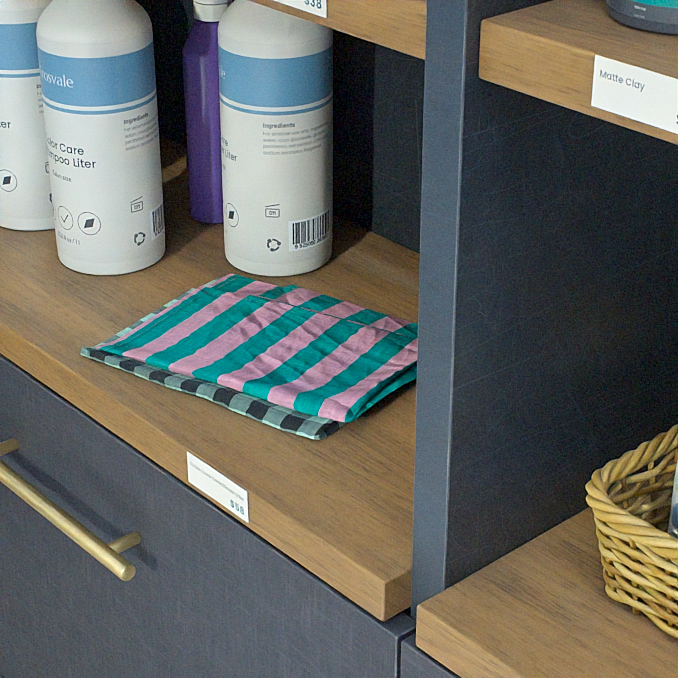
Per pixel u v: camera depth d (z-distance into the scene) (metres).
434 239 0.742
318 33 1.092
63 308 1.123
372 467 0.935
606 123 0.776
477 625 0.801
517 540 0.861
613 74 0.635
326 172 1.150
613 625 0.801
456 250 0.733
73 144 1.121
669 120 0.620
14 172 1.218
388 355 1.041
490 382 0.790
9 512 1.202
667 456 0.843
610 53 0.641
